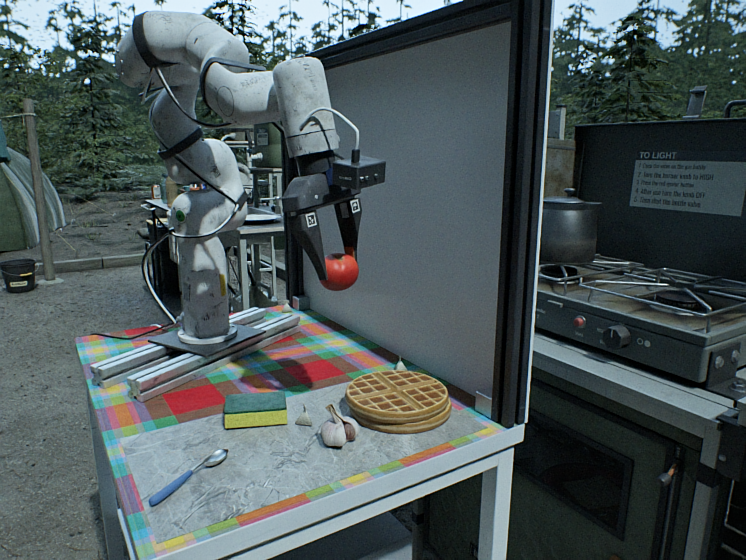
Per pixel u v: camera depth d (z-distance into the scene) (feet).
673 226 3.971
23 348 10.783
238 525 2.140
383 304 4.019
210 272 3.693
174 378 3.410
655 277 3.904
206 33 2.969
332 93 4.289
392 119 3.650
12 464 6.734
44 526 5.607
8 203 20.824
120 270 17.974
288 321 4.324
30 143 15.399
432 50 3.224
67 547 5.307
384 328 4.046
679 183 3.916
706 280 3.385
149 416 3.030
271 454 2.644
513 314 2.747
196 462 2.573
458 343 3.343
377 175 2.512
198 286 3.689
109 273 17.530
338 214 2.838
